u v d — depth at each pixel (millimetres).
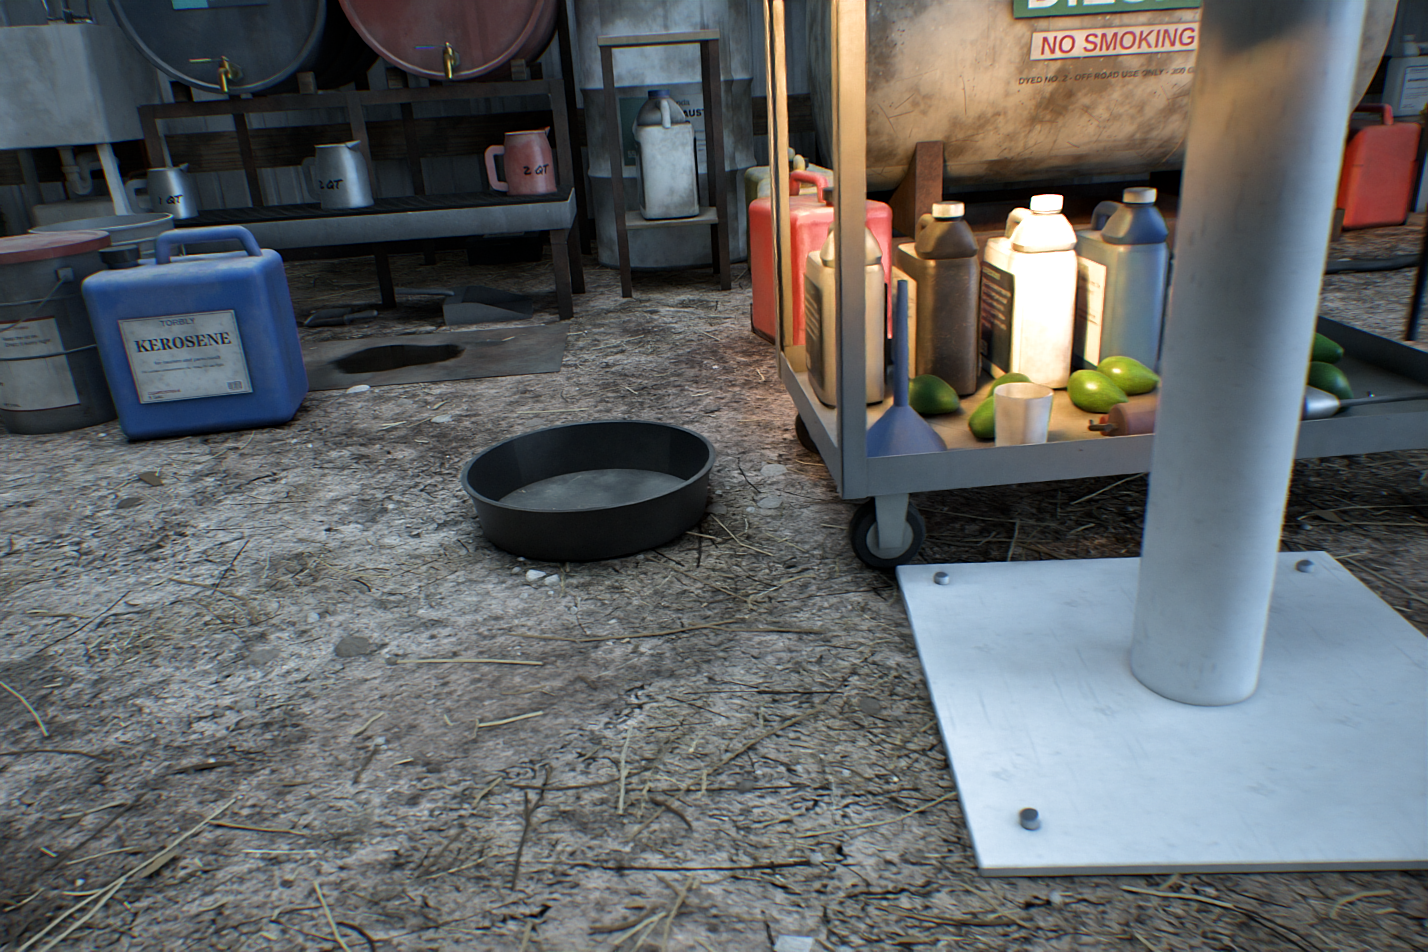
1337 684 1030
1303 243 843
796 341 2308
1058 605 1208
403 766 1015
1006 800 899
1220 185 847
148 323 1951
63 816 971
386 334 2813
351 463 1852
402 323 2933
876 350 1526
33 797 1003
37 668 1236
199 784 1007
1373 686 1023
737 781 964
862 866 853
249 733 1083
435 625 1277
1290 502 1465
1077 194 4290
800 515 1523
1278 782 900
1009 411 1282
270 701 1138
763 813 920
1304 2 775
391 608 1325
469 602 1328
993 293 1608
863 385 1194
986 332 1657
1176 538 968
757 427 1906
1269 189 828
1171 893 802
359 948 802
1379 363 1595
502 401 2157
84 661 1245
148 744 1075
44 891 882
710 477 1686
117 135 3249
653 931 801
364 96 2931
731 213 3458
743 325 2666
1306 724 973
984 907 804
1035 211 1494
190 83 2831
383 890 859
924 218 1589
